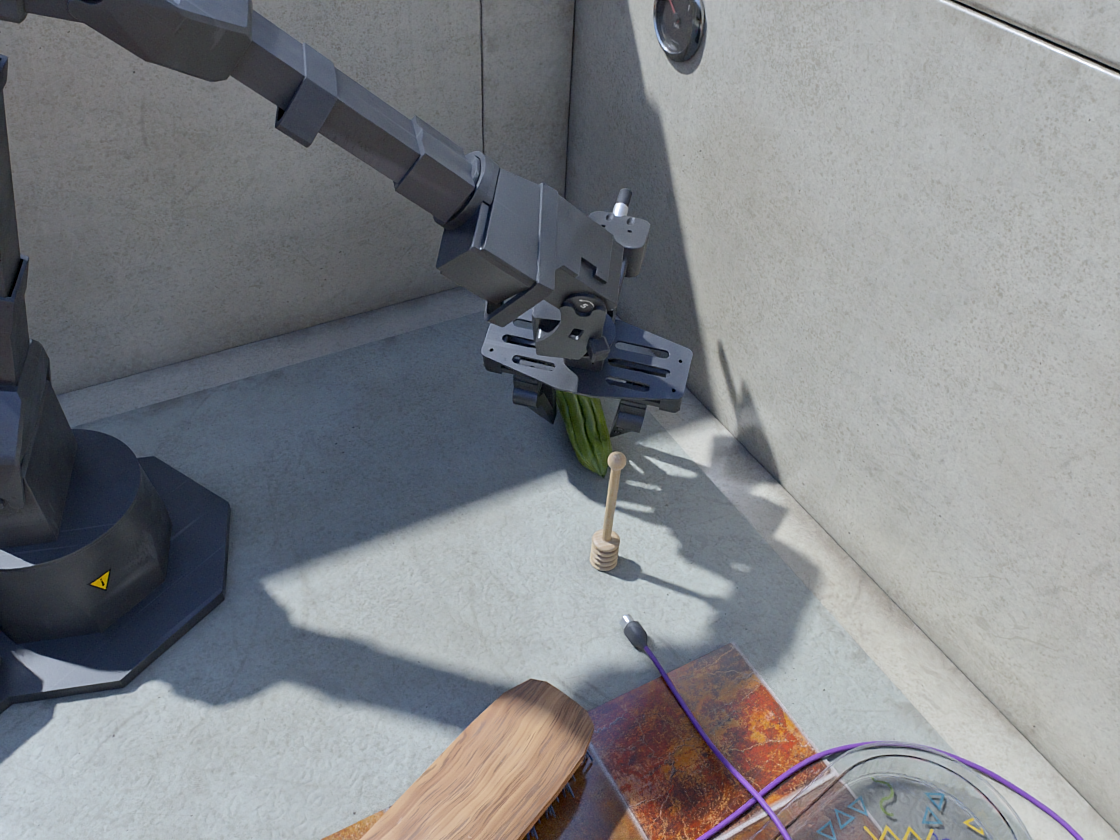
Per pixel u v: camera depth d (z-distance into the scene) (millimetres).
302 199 780
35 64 622
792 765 558
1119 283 435
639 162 776
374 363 827
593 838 522
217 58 403
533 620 631
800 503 721
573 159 878
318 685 589
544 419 780
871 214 562
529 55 797
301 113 433
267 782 542
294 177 764
